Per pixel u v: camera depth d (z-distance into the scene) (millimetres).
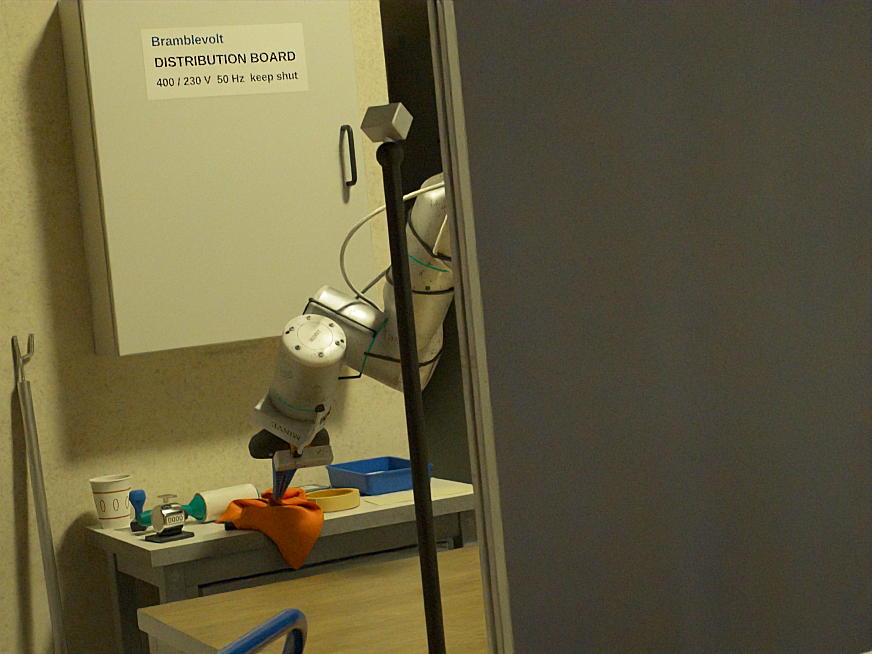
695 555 1721
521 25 1637
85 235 3203
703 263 1733
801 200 1779
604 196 1668
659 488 1689
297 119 3267
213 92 3193
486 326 1619
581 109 1660
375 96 3478
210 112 3191
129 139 3124
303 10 3270
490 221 1619
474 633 2312
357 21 3459
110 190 3110
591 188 1665
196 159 3180
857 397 1824
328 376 2777
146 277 3141
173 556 2912
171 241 3161
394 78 5737
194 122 3178
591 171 1665
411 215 2734
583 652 1676
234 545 2960
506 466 1630
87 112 3115
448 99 1631
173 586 2942
